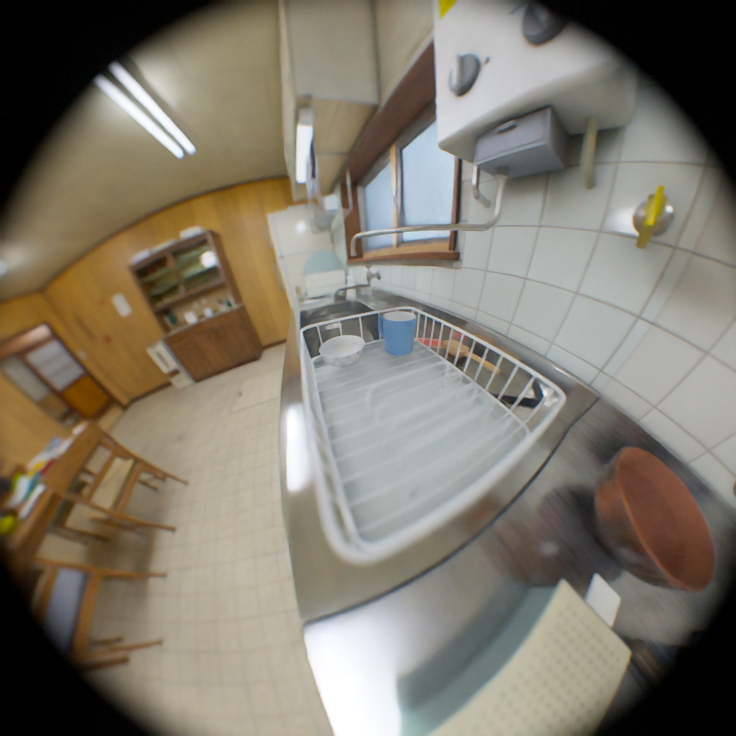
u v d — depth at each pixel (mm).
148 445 1065
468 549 136
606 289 128
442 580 117
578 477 160
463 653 58
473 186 207
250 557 581
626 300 106
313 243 1488
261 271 1879
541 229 178
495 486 187
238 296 1847
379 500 191
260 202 1329
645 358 99
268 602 429
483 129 102
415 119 293
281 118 467
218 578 458
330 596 110
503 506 165
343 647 72
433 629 81
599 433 177
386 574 128
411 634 80
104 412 1475
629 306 104
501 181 156
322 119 303
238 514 752
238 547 608
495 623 72
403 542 77
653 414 94
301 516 178
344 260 1358
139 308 1217
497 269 298
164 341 1405
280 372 1959
